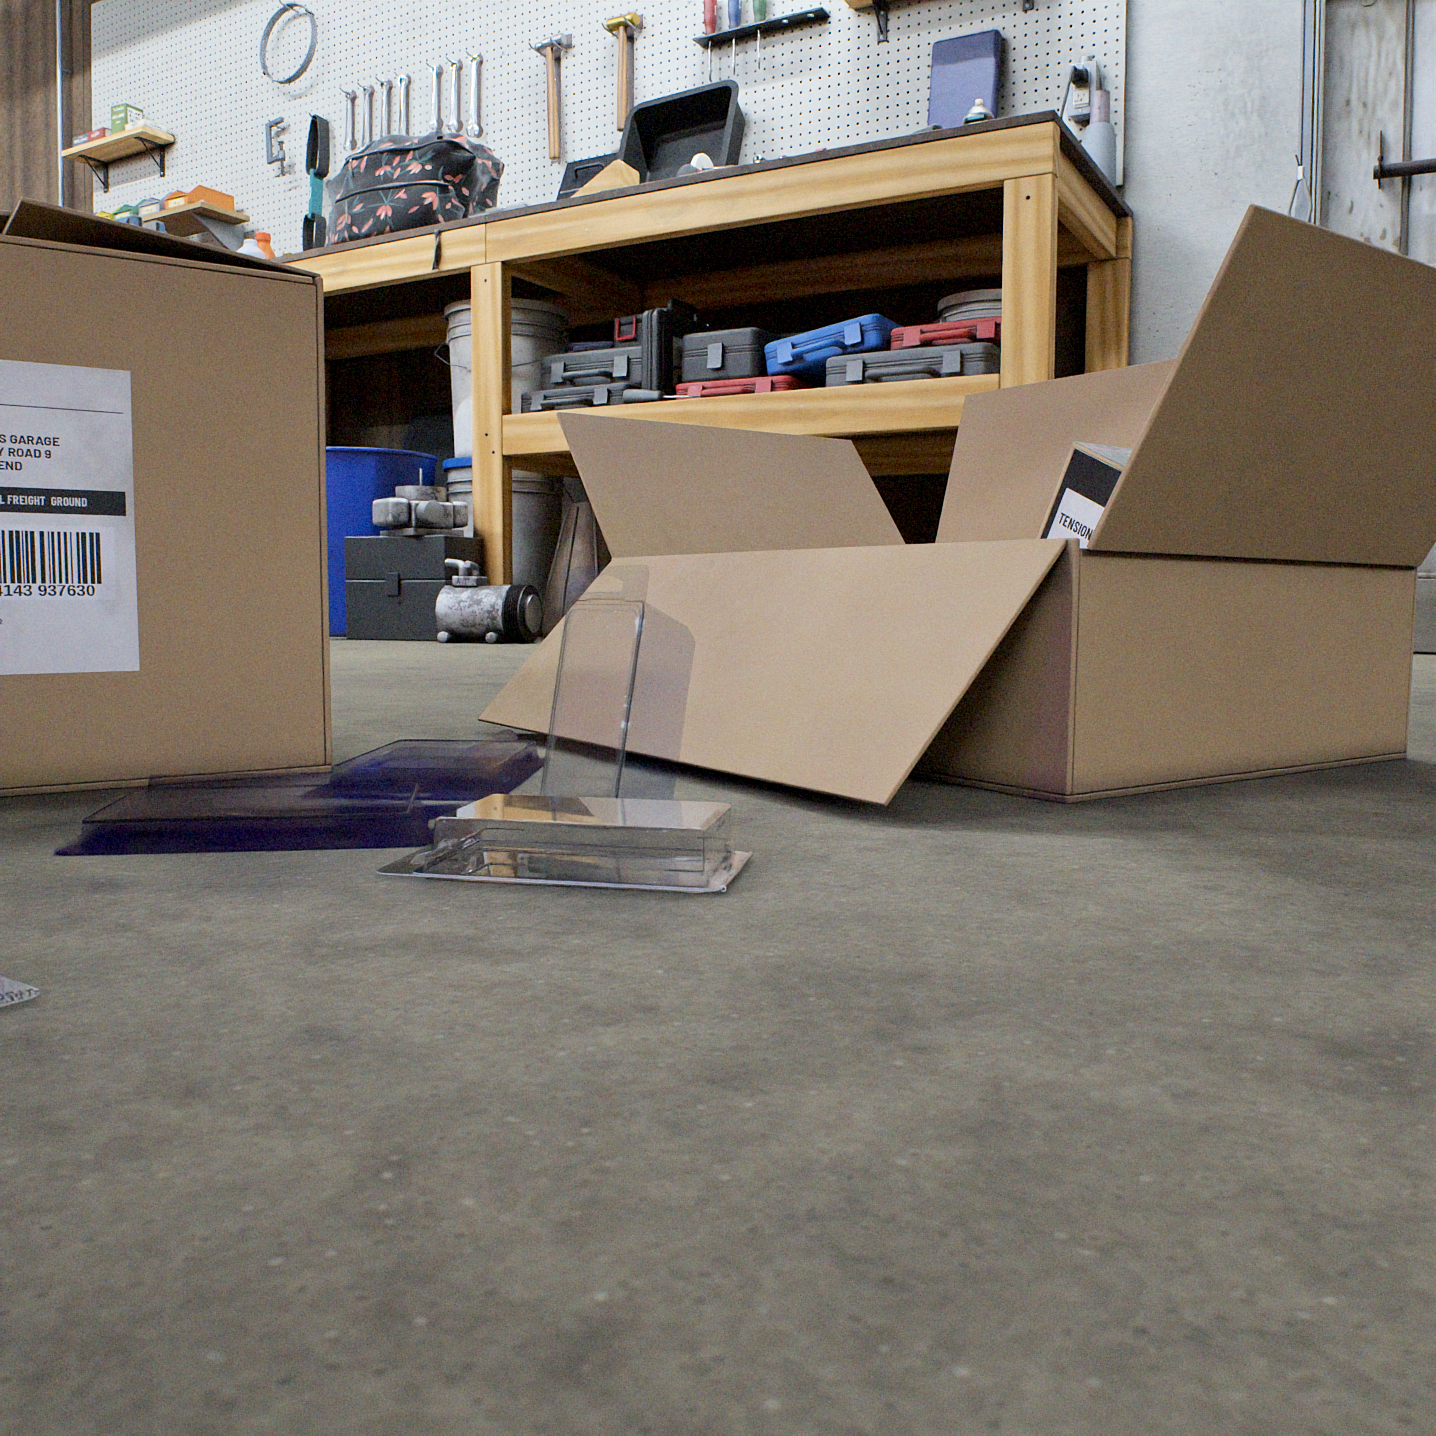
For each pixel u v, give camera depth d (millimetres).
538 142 3403
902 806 593
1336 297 568
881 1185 208
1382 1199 202
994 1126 232
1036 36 2714
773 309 3120
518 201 3453
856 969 331
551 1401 150
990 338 2309
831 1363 159
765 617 729
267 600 663
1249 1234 191
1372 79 2384
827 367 2440
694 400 2516
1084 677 600
